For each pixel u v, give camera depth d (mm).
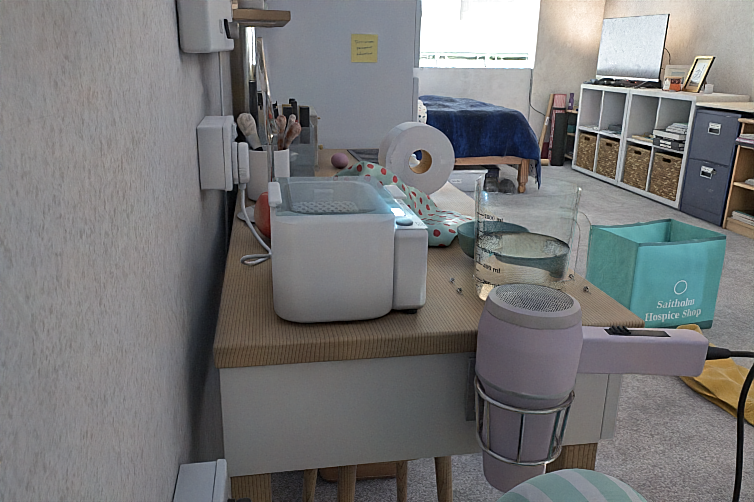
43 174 249
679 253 2339
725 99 4169
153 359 466
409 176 1236
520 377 570
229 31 945
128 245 395
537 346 559
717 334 2444
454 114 4571
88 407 299
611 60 5332
